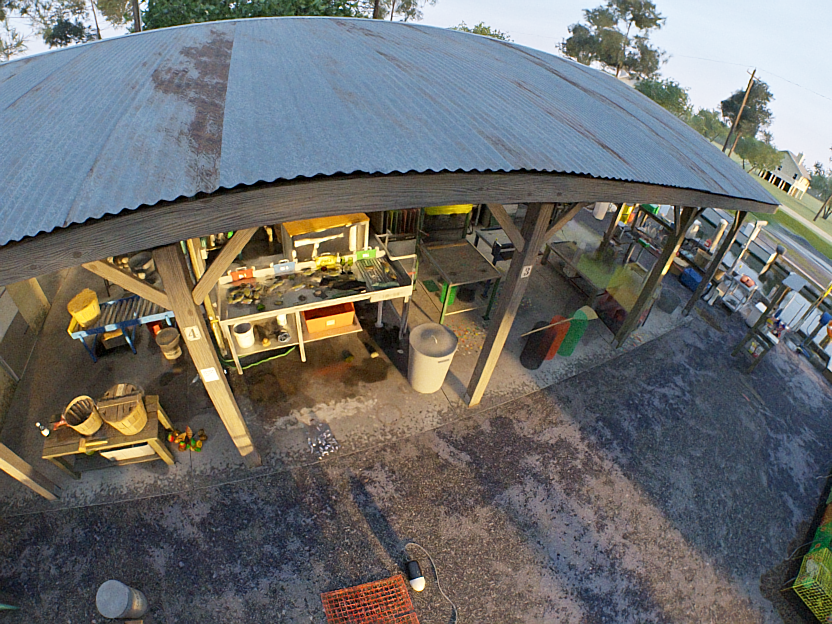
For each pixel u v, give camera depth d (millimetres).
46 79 1933
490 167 1592
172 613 2006
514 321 5337
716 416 4191
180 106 1596
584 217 8937
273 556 2615
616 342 5064
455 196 1651
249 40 2740
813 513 2828
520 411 4119
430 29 4479
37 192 995
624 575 2612
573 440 3848
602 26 28939
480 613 2409
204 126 1456
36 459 2602
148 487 2810
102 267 1499
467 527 3037
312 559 2658
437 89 2255
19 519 2090
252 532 2744
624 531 2979
